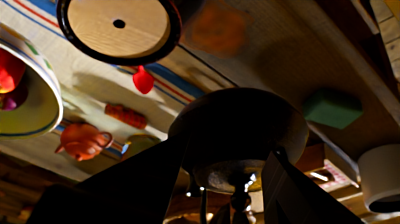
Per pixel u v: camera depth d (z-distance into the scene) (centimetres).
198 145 31.2
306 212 9.7
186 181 100.8
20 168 287.1
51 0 51.1
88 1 36.6
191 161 32.5
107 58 43.5
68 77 65.4
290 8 51.0
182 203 102.8
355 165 89.9
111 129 79.6
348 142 80.7
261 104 30.0
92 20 38.7
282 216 11.3
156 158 9.8
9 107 59.5
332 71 61.5
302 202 10.1
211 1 50.7
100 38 40.9
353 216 9.7
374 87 64.5
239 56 59.6
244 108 29.9
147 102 70.8
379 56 95.7
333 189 102.5
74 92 69.0
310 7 50.7
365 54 60.5
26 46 49.8
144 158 9.6
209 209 97.2
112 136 82.0
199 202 99.7
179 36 39.8
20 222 282.7
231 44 57.3
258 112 29.9
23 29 55.8
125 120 71.8
